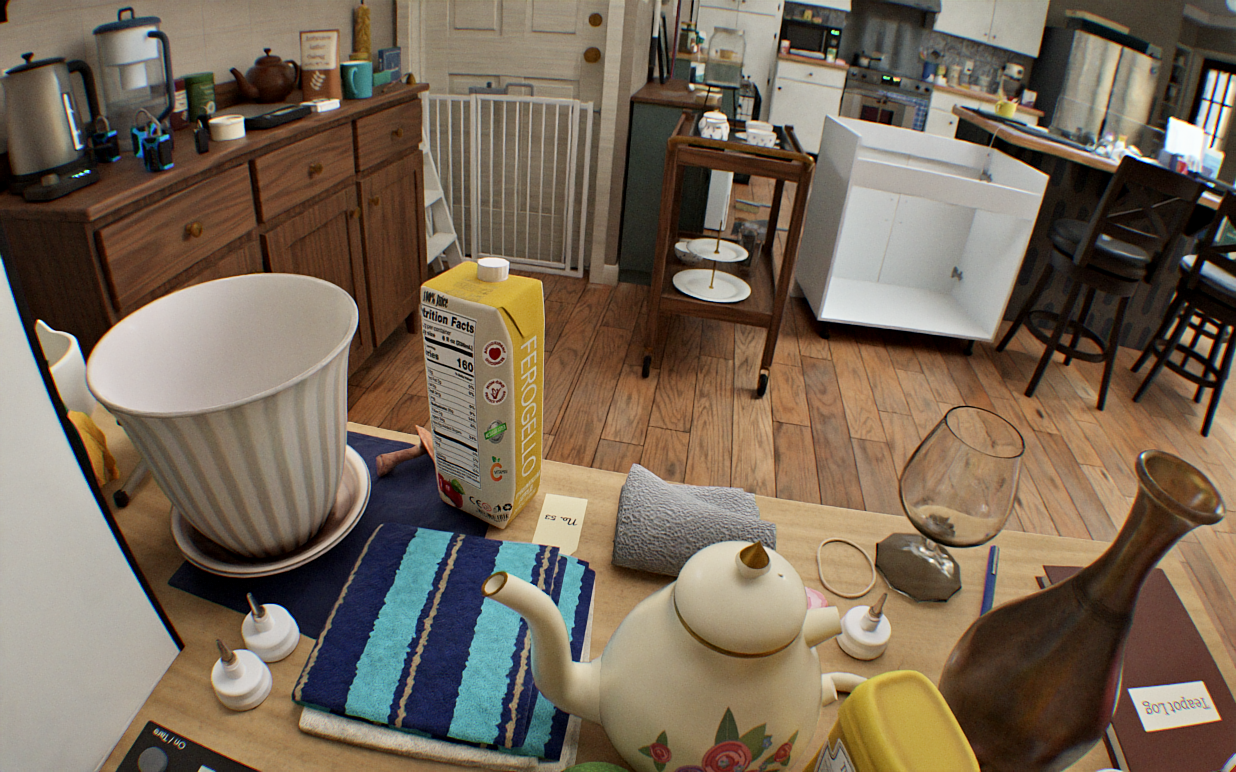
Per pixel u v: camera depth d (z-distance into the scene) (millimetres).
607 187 2524
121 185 865
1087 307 2298
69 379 458
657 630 304
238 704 332
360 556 437
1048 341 2157
